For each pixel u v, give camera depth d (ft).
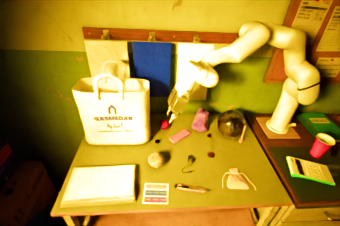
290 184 2.849
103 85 3.127
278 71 3.640
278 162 3.152
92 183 2.588
